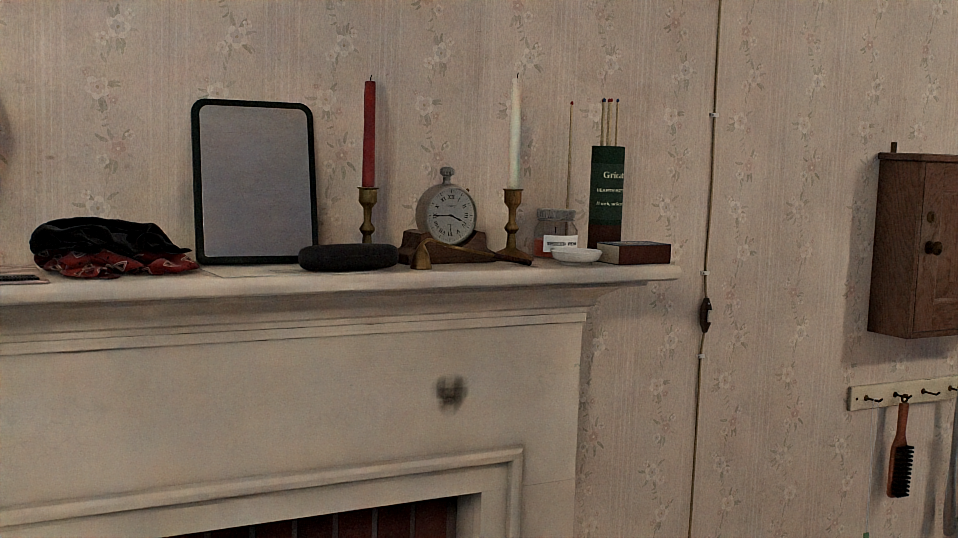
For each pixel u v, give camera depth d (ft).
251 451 5.540
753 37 7.267
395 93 6.056
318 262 5.234
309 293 5.221
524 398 6.312
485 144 6.370
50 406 5.039
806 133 7.600
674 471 7.364
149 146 5.442
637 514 7.249
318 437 5.710
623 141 6.848
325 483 5.707
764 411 7.708
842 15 7.639
